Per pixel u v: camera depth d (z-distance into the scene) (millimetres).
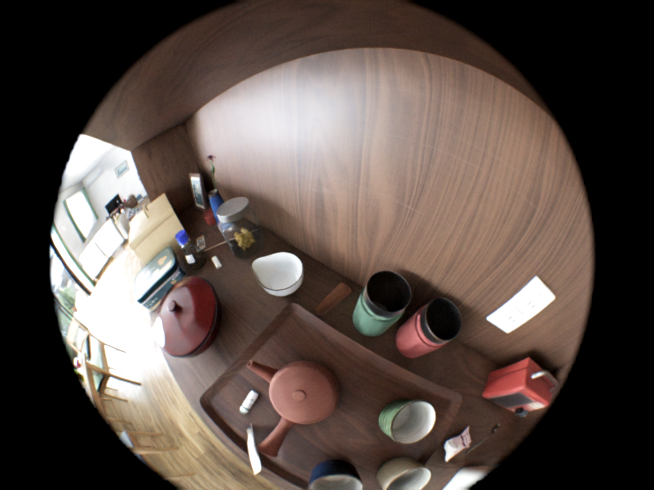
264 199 381
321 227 319
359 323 272
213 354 253
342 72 109
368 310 231
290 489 77
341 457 134
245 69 112
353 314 306
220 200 430
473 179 112
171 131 355
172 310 211
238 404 192
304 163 241
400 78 86
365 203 225
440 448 108
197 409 168
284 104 178
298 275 358
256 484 273
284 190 314
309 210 309
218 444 469
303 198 297
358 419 183
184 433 432
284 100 173
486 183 103
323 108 158
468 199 128
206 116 290
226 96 209
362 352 258
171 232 391
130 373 572
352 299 339
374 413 188
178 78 53
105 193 1800
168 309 209
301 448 147
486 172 97
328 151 203
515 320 129
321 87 136
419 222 189
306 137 205
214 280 367
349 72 106
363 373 238
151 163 358
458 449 79
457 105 74
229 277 374
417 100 96
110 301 1006
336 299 336
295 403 156
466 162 107
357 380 231
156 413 442
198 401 181
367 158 178
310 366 202
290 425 153
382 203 208
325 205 276
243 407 181
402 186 175
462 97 64
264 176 323
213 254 424
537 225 71
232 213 322
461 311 216
